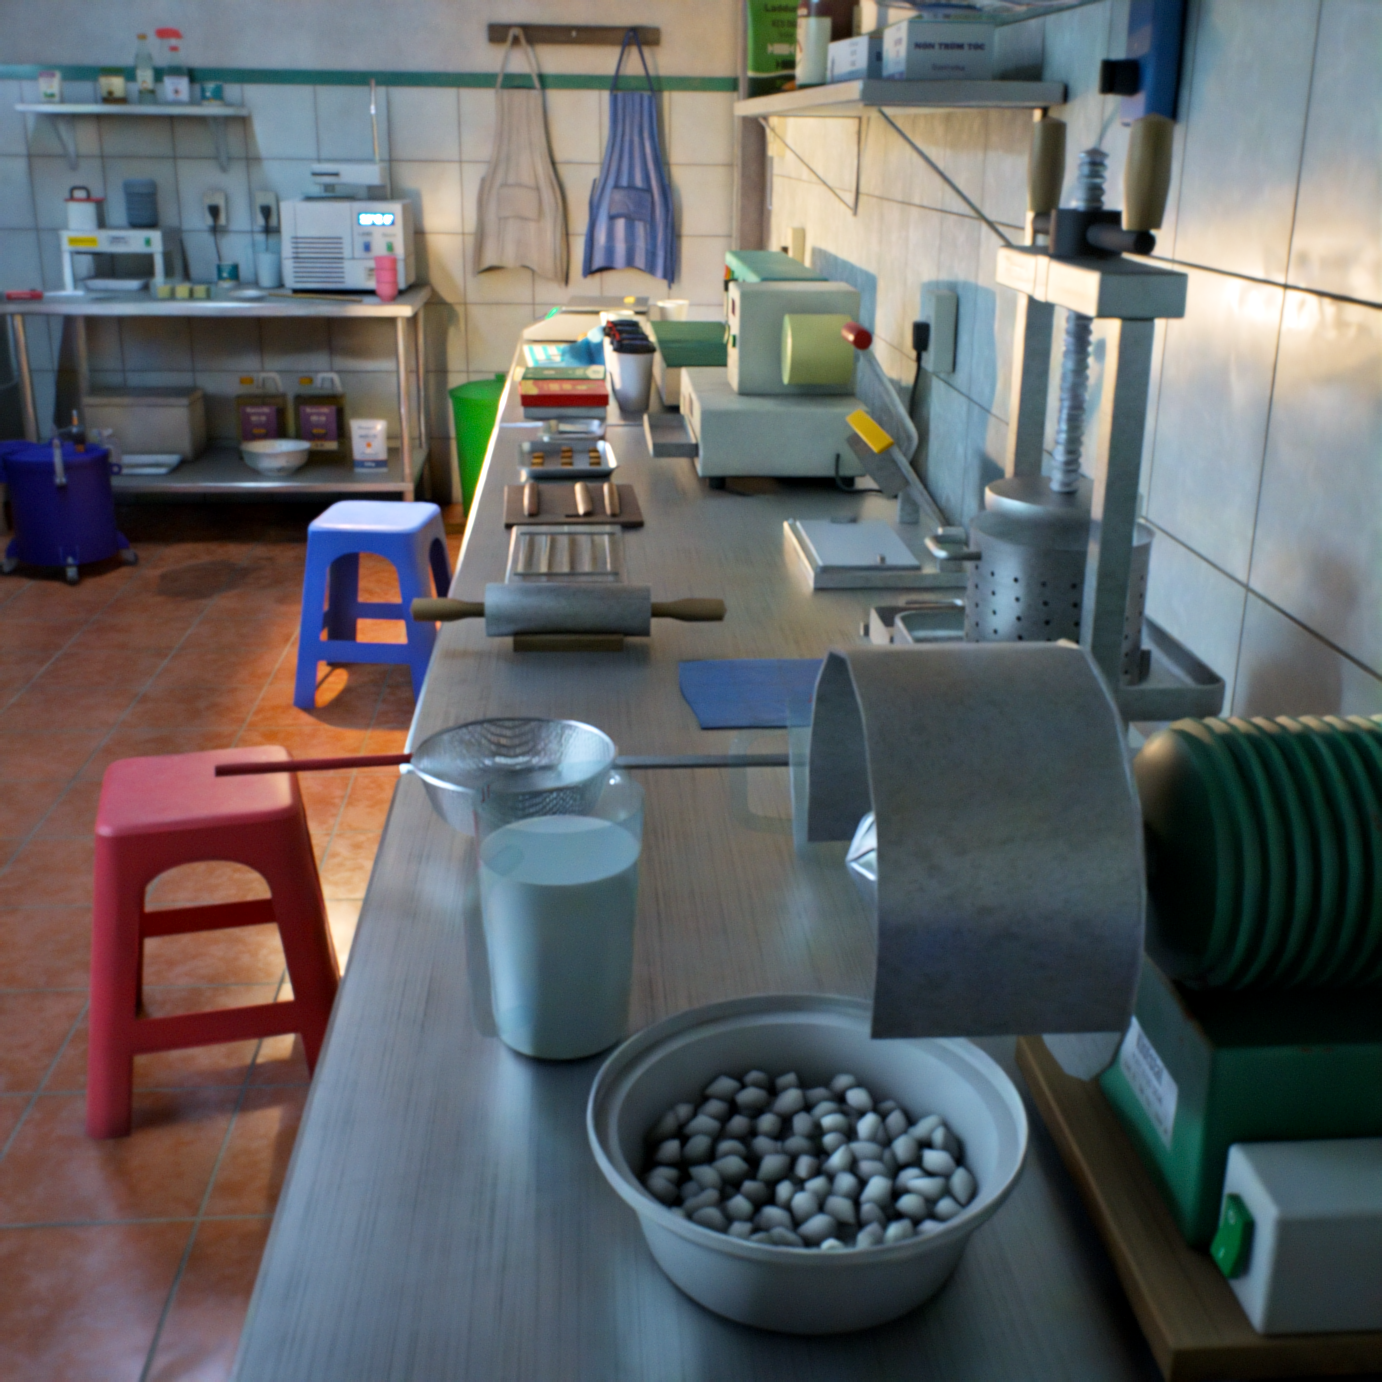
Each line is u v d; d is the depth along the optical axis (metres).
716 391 2.623
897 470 2.001
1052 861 0.654
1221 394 1.378
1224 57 1.364
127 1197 2.096
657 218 5.696
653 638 1.763
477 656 1.694
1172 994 0.769
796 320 2.458
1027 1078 0.915
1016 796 0.659
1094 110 1.708
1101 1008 0.670
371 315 5.078
